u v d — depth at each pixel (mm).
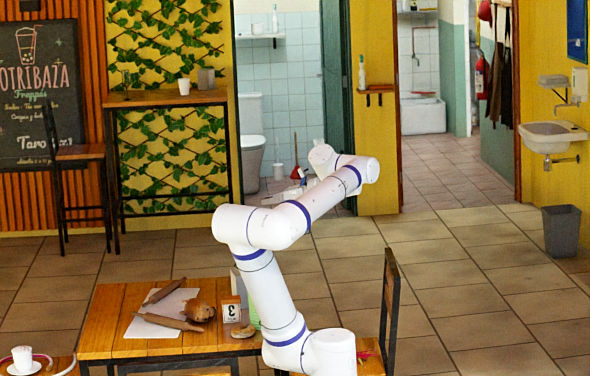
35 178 7546
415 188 8913
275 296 3520
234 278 4194
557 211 7094
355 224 7874
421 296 6295
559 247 6913
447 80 11275
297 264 6947
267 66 9333
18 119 7433
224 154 7835
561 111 7529
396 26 8168
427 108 11168
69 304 6162
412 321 5888
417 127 11169
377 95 8032
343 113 8149
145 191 7717
